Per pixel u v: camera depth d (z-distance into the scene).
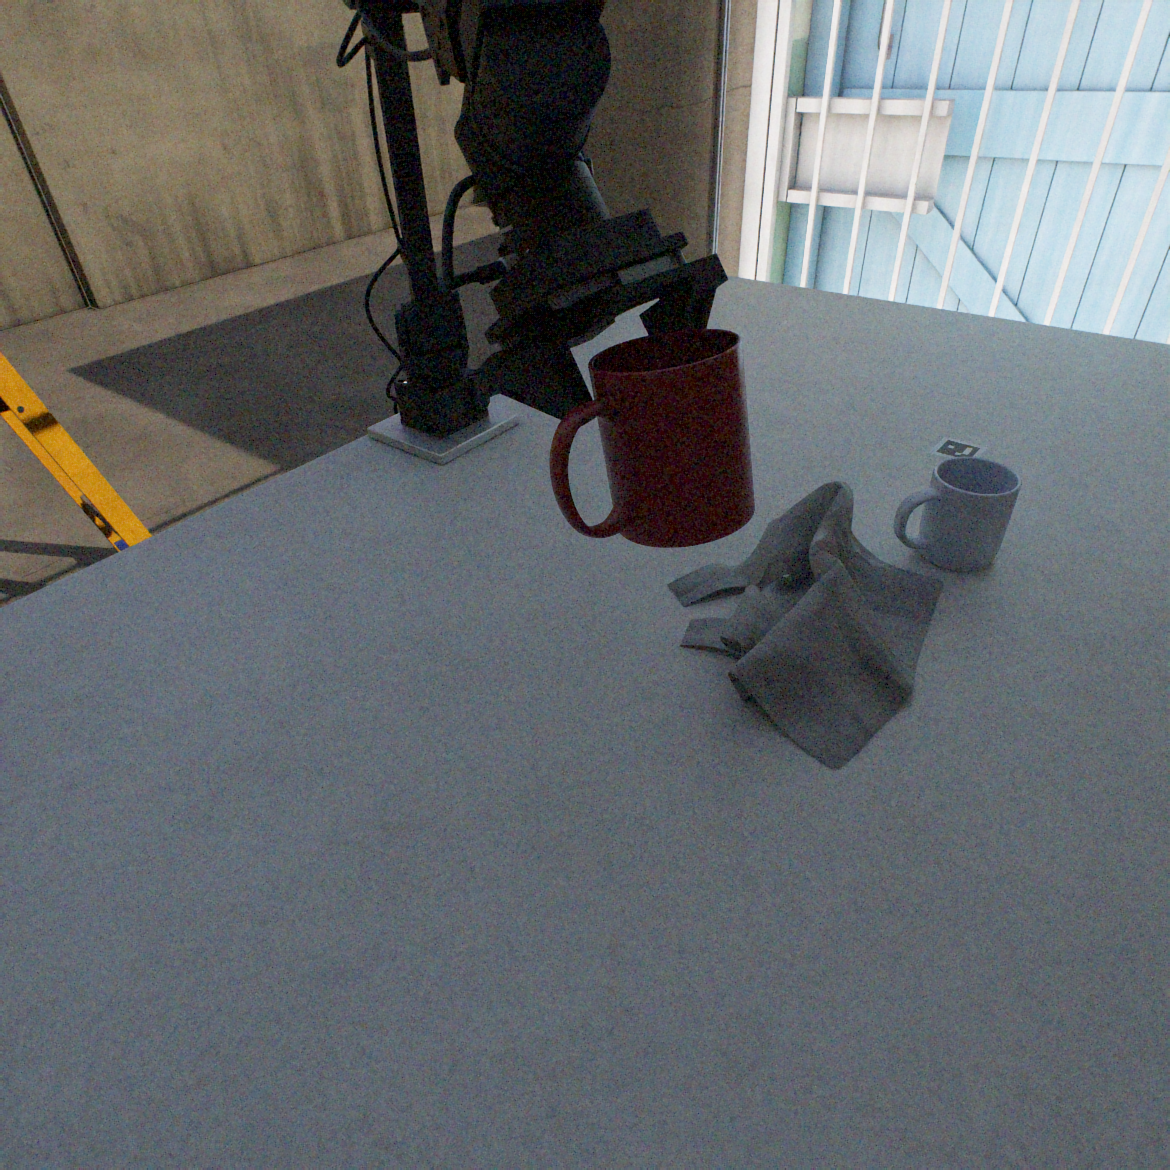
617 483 0.422
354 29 0.703
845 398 1.177
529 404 0.420
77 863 0.585
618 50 1.829
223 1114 0.446
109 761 0.665
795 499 0.951
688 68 1.750
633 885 0.548
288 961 0.516
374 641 0.775
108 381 3.575
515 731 0.670
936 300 1.862
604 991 0.490
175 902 0.555
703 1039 0.465
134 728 0.695
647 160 1.922
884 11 1.603
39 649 0.792
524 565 0.868
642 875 0.554
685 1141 0.424
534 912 0.535
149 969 0.517
